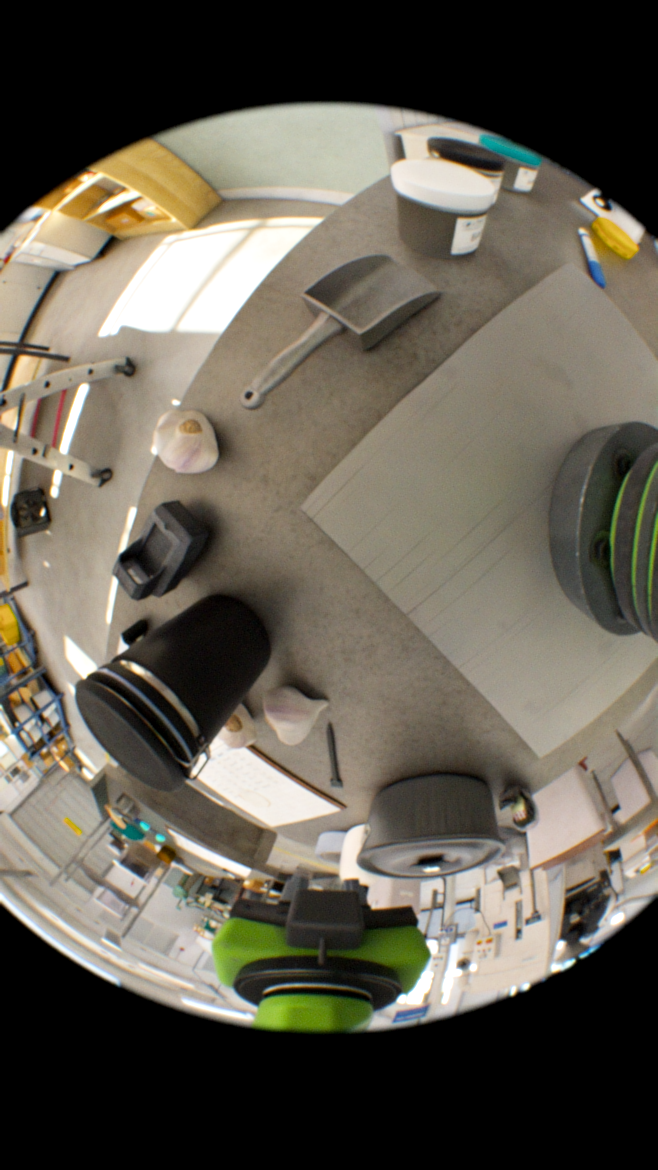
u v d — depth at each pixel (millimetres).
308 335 175
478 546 210
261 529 267
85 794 3779
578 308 117
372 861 251
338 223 153
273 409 233
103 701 131
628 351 111
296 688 310
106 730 149
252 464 251
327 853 400
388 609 261
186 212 596
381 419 217
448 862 211
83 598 1661
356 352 204
